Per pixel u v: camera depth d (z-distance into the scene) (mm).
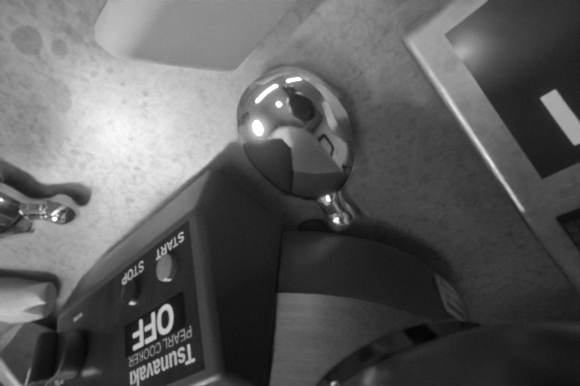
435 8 146
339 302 232
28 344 407
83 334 265
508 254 317
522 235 300
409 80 218
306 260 254
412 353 51
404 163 259
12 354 394
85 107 244
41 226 329
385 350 72
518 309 372
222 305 189
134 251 254
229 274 205
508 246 310
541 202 153
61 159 275
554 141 144
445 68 150
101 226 324
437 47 149
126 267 251
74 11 204
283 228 312
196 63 161
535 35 136
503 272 334
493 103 147
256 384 181
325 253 260
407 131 242
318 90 202
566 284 340
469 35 143
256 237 242
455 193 275
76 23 208
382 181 271
